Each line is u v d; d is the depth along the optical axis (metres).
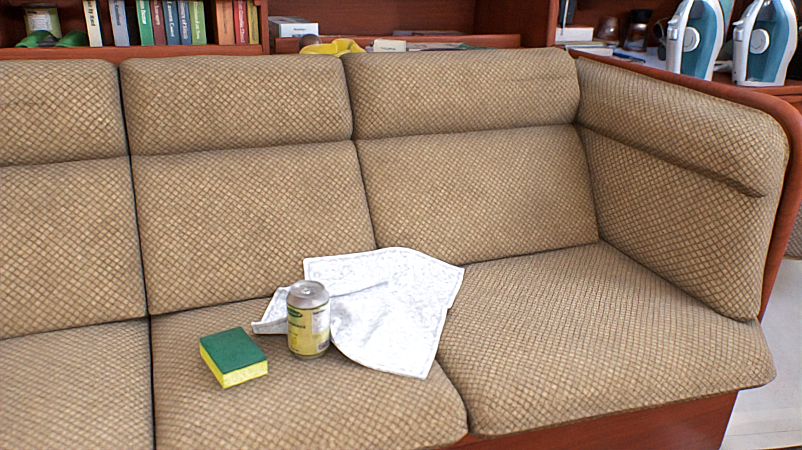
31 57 1.292
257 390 0.883
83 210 1.055
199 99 1.130
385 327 1.024
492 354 0.989
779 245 1.168
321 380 0.911
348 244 1.187
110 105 1.096
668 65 1.590
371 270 1.170
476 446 1.041
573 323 1.078
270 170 1.189
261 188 1.167
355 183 1.243
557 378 0.951
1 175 1.045
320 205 1.192
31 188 1.046
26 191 1.041
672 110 1.223
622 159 1.345
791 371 1.562
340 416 0.857
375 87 1.260
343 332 1.021
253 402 0.862
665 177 1.237
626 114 1.310
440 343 1.030
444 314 1.076
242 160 1.183
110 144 1.095
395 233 1.228
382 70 1.268
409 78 1.285
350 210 1.214
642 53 2.126
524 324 1.068
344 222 1.199
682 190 1.195
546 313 1.104
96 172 1.092
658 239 1.235
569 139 1.444
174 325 1.038
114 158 1.120
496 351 0.996
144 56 1.372
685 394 0.995
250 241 1.125
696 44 1.571
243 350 0.917
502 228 1.301
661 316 1.105
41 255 1.010
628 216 1.311
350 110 1.264
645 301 1.156
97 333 0.997
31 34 1.402
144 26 1.379
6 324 0.969
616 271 1.266
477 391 0.921
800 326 1.660
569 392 0.941
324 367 0.939
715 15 1.538
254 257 1.119
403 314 1.091
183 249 1.086
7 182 1.040
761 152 1.057
